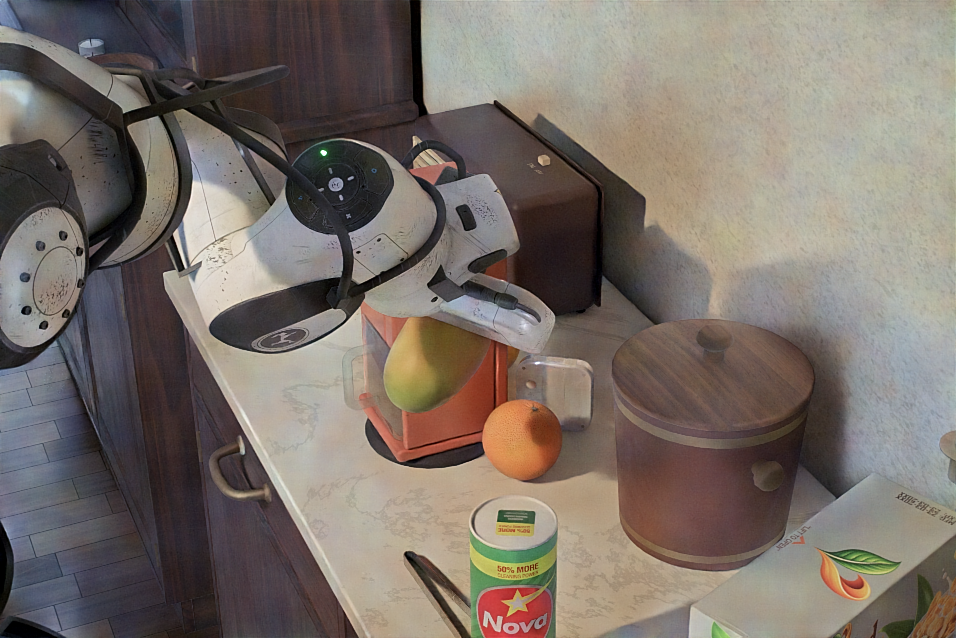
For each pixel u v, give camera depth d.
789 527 1.512
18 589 2.805
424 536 1.507
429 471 1.595
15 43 0.851
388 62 2.371
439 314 1.320
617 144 1.871
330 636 1.593
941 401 1.400
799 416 1.400
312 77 2.334
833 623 0.919
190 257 1.160
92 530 2.944
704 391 1.395
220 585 2.129
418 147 1.240
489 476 1.586
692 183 1.727
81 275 0.800
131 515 2.837
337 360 1.773
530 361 1.622
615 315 1.849
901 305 1.425
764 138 1.575
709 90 1.653
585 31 1.886
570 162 1.836
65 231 0.780
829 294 1.527
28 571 2.846
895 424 1.472
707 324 1.498
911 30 1.332
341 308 1.132
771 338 1.477
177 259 1.164
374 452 1.623
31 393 3.337
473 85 2.242
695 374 1.412
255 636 1.971
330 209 1.015
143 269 2.360
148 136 0.926
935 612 1.009
